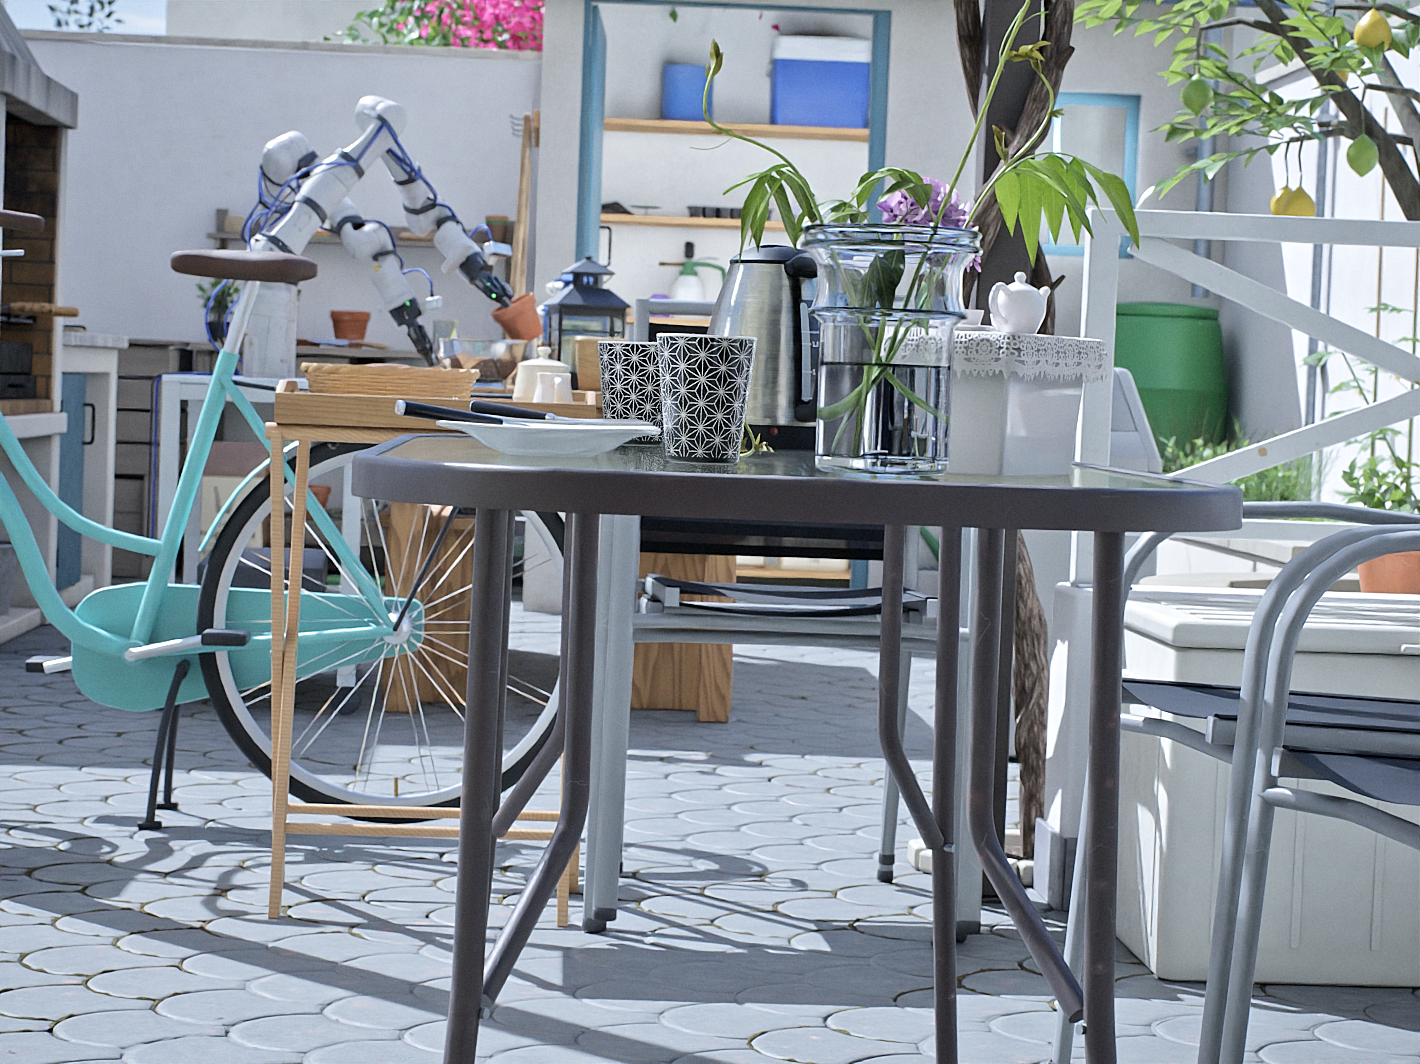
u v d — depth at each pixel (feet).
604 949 13.603
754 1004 12.526
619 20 38.309
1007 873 8.086
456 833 14.252
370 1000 12.306
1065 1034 11.289
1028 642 15.922
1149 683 11.038
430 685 23.505
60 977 12.531
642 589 15.092
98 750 19.868
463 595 23.485
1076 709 15.070
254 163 38.303
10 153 28.699
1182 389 31.679
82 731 20.843
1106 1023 7.768
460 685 23.519
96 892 14.563
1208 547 22.601
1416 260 23.654
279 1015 11.982
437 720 22.375
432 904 14.597
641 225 38.270
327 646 17.109
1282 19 17.756
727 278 10.562
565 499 7.215
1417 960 13.402
